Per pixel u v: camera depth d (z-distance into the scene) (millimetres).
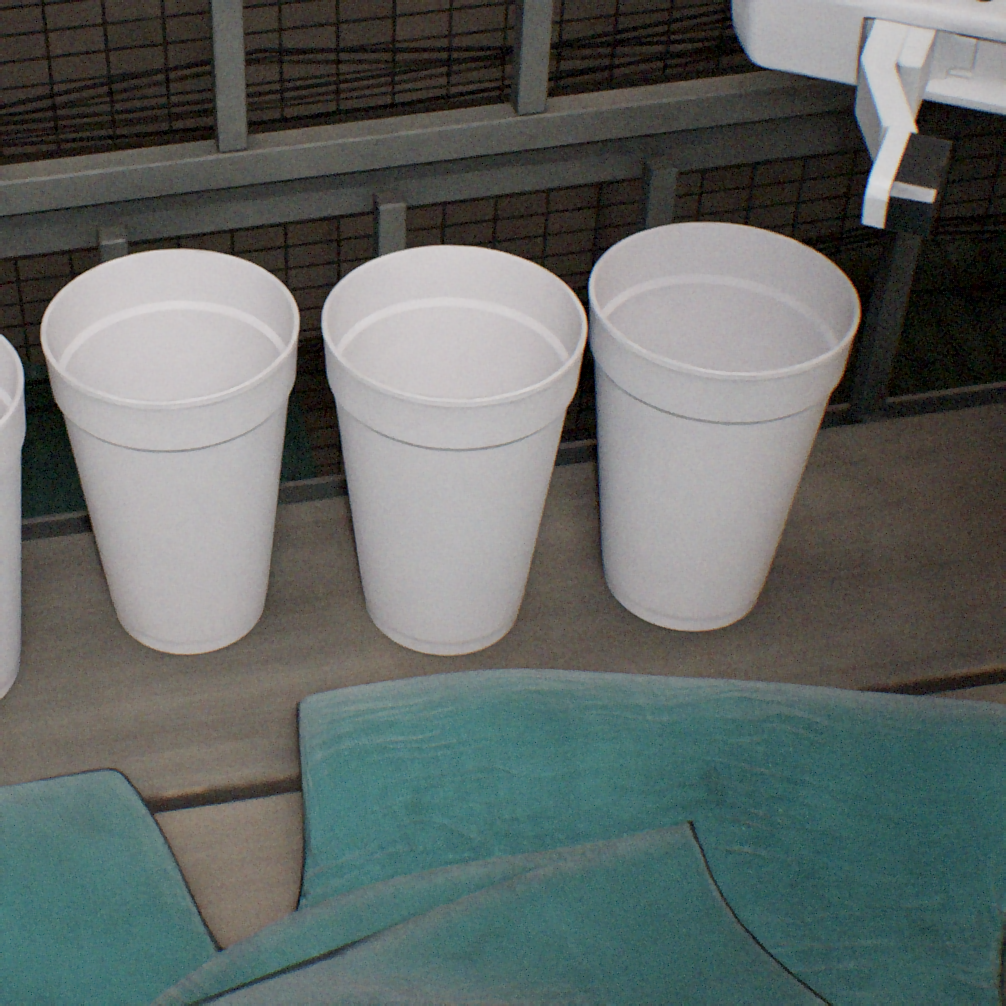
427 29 3163
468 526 659
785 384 623
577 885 609
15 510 659
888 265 800
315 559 759
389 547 680
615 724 641
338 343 680
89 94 3141
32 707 702
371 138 716
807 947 594
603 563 733
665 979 581
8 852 608
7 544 660
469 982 578
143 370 720
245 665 714
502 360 703
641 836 621
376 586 705
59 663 720
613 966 585
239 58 688
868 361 831
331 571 753
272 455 671
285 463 3307
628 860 615
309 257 3408
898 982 582
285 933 607
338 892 621
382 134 717
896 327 818
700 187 3444
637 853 617
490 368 708
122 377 717
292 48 3018
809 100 735
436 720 645
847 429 806
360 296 686
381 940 596
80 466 678
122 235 734
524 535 678
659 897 604
